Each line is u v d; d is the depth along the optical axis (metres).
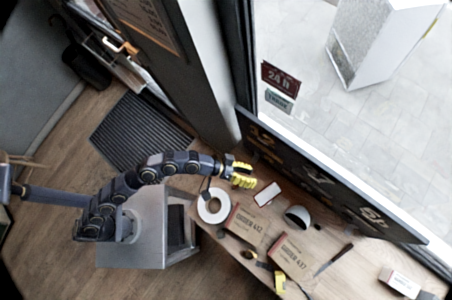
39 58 1.714
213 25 0.493
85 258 1.735
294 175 0.949
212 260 1.619
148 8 0.466
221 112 0.791
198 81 0.678
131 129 2.017
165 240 1.089
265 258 0.997
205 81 0.634
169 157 0.554
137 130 2.006
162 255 1.043
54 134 2.135
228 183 1.117
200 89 0.733
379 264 0.923
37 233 1.852
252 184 0.622
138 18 0.556
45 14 1.560
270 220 1.042
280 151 0.805
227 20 0.481
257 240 0.959
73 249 1.769
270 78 0.611
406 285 0.818
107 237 0.892
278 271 0.950
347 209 0.807
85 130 2.092
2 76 1.498
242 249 1.021
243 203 1.080
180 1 0.380
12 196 2.004
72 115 2.168
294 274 0.901
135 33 0.704
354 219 0.866
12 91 1.642
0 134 1.708
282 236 0.951
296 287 0.945
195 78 0.673
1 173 0.477
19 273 1.758
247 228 0.979
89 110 2.154
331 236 0.987
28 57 1.626
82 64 1.833
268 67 0.574
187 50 0.535
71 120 2.152
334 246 0.973
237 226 0.986
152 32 0.575
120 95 2.150
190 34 0.453
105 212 0.583
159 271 1.641
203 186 1.786
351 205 0.751
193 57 0.546
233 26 0.485
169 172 0.552
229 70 0.670
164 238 1.077
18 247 1.836
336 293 0.915
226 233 1.050
